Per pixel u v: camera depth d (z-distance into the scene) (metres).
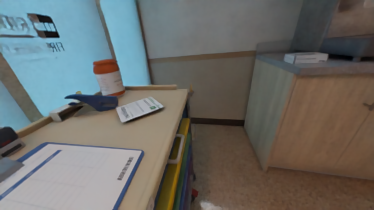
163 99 0.535
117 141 0.321
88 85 0.753
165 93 0.597
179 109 0.441
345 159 0.827
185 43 1.332
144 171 0.236
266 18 1.086
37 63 0.524
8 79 0.446
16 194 0.217
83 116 0.467
